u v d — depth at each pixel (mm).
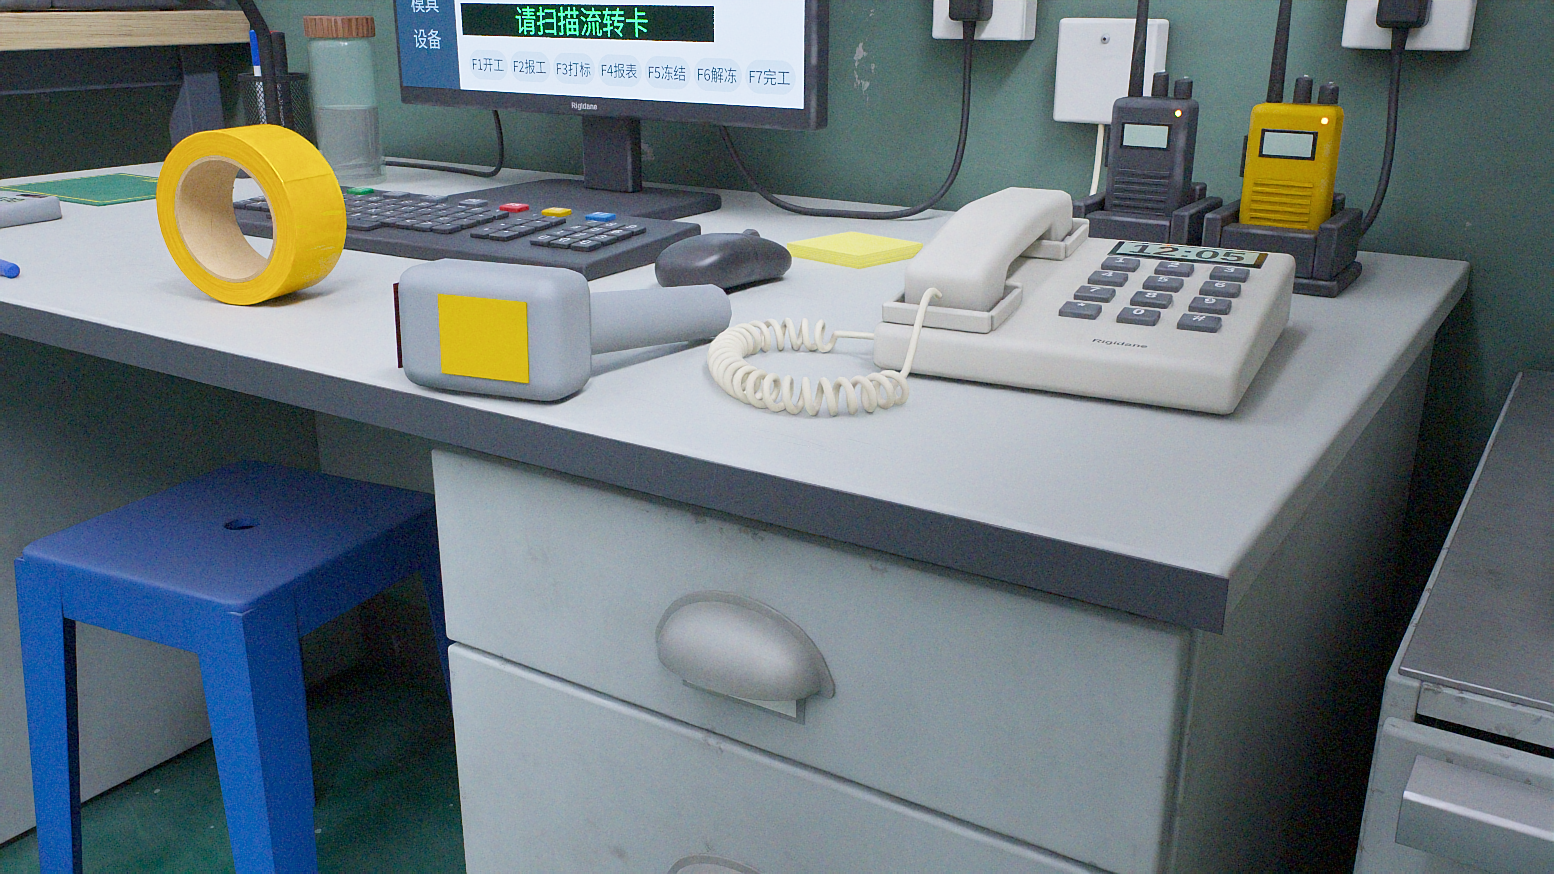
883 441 615
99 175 1464
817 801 643
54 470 1509
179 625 1153
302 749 1191
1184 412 659
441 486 731
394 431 1719
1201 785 582
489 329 654
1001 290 723
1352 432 671
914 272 707
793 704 632
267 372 753
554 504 686
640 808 713
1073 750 557
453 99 1328
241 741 1151
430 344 669
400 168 1548
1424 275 983
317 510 1318
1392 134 1000
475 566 733
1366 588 959
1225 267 765
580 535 682
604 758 718
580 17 1213
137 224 1172
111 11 1640
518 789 765
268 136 851
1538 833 509
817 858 653
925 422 642
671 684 675
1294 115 914
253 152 830
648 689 685
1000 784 582
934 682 586
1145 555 495
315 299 892
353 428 1763
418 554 1317
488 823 789
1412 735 560
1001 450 603
